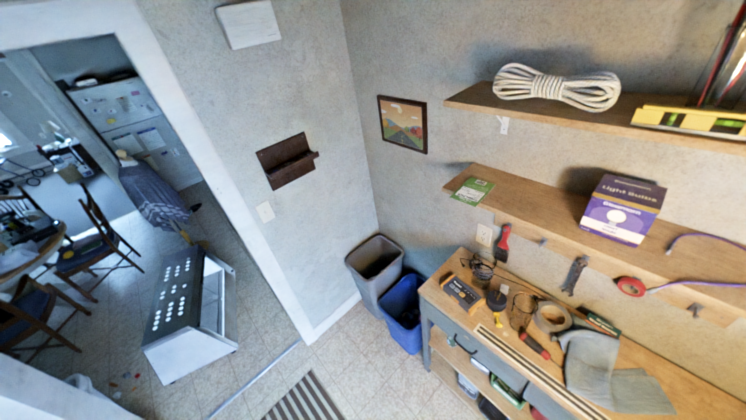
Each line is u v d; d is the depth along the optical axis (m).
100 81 3.583
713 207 0.632
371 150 1.599
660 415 0.769
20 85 5.207
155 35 0.854
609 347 0.873
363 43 1.220
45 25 0.700
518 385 0.969
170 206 2.603
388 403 1.621
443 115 1.083
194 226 3.417
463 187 0.945
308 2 1.120
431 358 1.694
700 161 0.611
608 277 0.901
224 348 1.945
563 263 1.003
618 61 0.631
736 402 0.767
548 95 0.630
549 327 0.957
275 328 2.124
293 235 1.521
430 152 1.240
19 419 0.973
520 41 0.759
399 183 1.549
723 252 0.615
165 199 2.557
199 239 3.186
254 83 1.097
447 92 1.017
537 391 0.899
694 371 0.842
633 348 0.908
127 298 2.610
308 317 1.877
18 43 0.685
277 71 1.139
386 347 1.883
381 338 1.938
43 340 2.363
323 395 1.702
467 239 1.343
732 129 0.456
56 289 2.276
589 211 0.690
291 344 1.999
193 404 1.776
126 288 2.720
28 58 2.812
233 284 2.480
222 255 2.901
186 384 1.884
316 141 1.394
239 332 2.143
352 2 1.151
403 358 1.809
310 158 1.291
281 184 1.335
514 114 0.656
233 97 1.065
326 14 1.188
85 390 1.419
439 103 1.069
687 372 0.836
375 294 1.788
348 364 1.831
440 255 1.595
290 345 1.993
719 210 0.627
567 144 0.798
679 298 0.760
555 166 0.854
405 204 1.609
